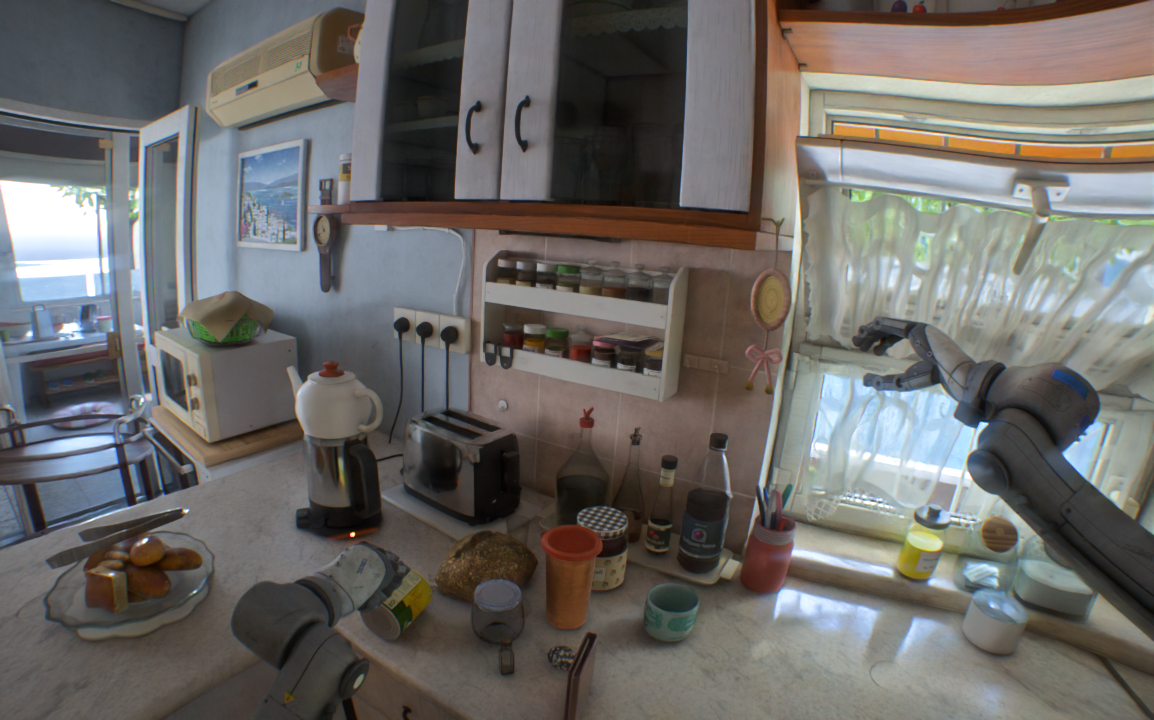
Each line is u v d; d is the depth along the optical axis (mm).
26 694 527
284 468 1260
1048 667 645
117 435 1541
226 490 1104
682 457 1082
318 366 1695
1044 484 350
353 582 568
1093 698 601
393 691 745
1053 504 343
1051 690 608
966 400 473
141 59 1969
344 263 1545
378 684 766
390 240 1425
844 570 898
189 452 1407
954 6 580
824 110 952
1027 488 357
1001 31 510
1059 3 467
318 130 1544
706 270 1002
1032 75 613
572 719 598
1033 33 503
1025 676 629
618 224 723
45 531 1673
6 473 1404
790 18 632
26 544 774
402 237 1399
